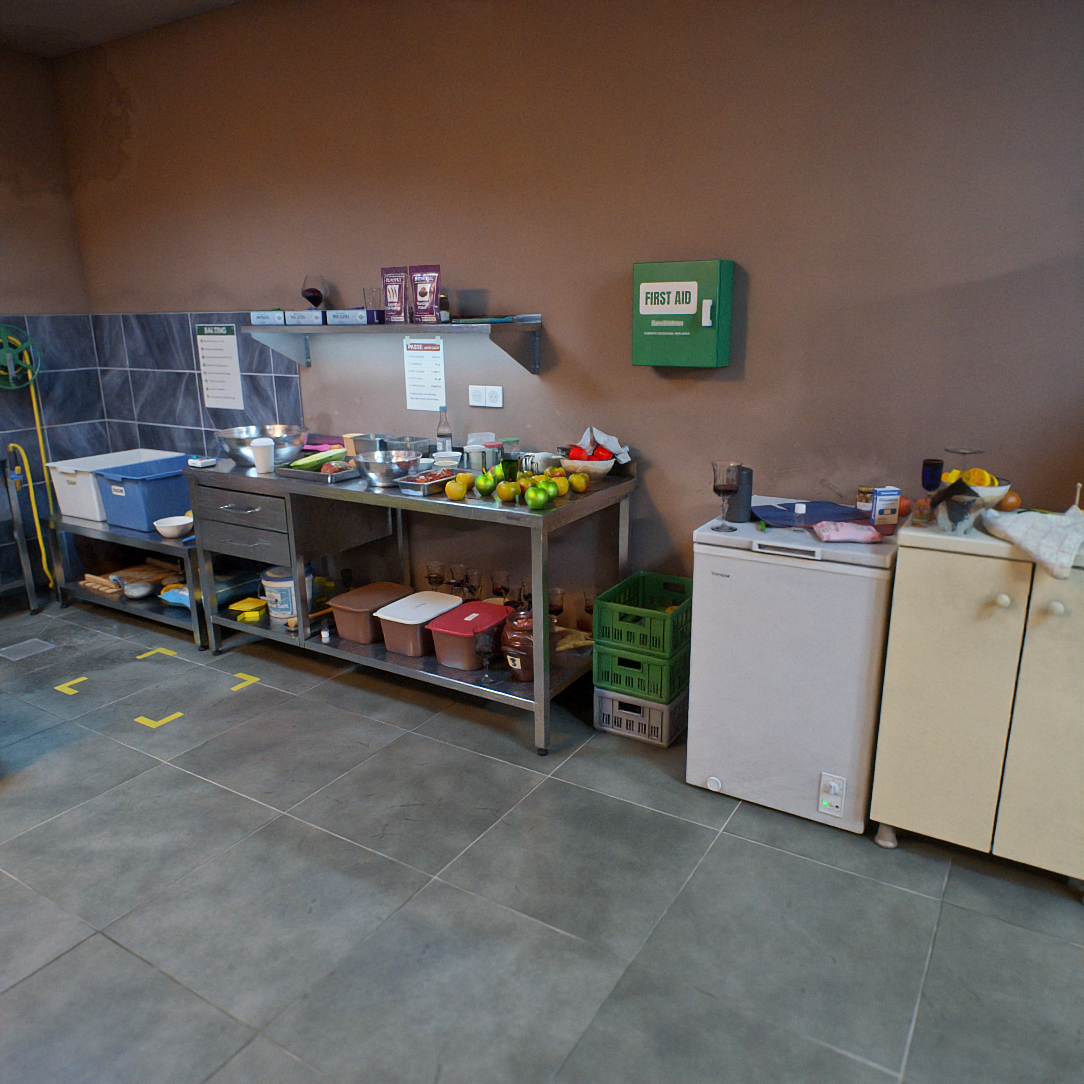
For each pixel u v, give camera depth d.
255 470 3.468
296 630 3.520
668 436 3.126
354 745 2.991
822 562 2.292
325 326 3.436
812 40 2.562
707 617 2.519
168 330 4.506
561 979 1.933
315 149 3.689
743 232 2.806
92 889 2.259
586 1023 1.813
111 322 4.756
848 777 2.402
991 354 2.509
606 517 3.351
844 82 2.544
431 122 3.344
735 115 2.732
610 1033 1.787
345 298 3.803
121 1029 1.814
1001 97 2.348
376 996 1.892
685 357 2.873
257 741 3.029
